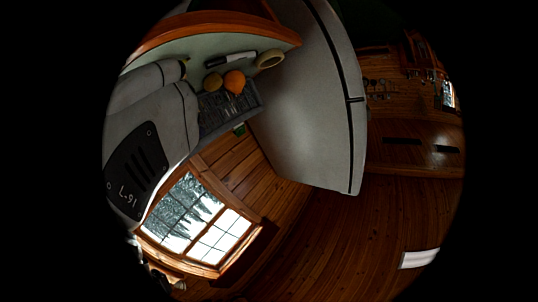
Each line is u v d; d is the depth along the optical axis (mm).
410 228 474
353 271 536
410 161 1137
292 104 436
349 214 1187
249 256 678
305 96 378
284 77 366
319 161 565
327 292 427
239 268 574
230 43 112
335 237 1015
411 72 967
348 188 555
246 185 795
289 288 598
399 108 2078
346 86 276
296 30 205
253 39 129
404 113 2018
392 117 2437
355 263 611
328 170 566
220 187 612
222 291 390
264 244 832
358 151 383
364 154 374
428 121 1268
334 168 529
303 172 723
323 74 283
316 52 239
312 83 327
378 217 913
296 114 460
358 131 335
